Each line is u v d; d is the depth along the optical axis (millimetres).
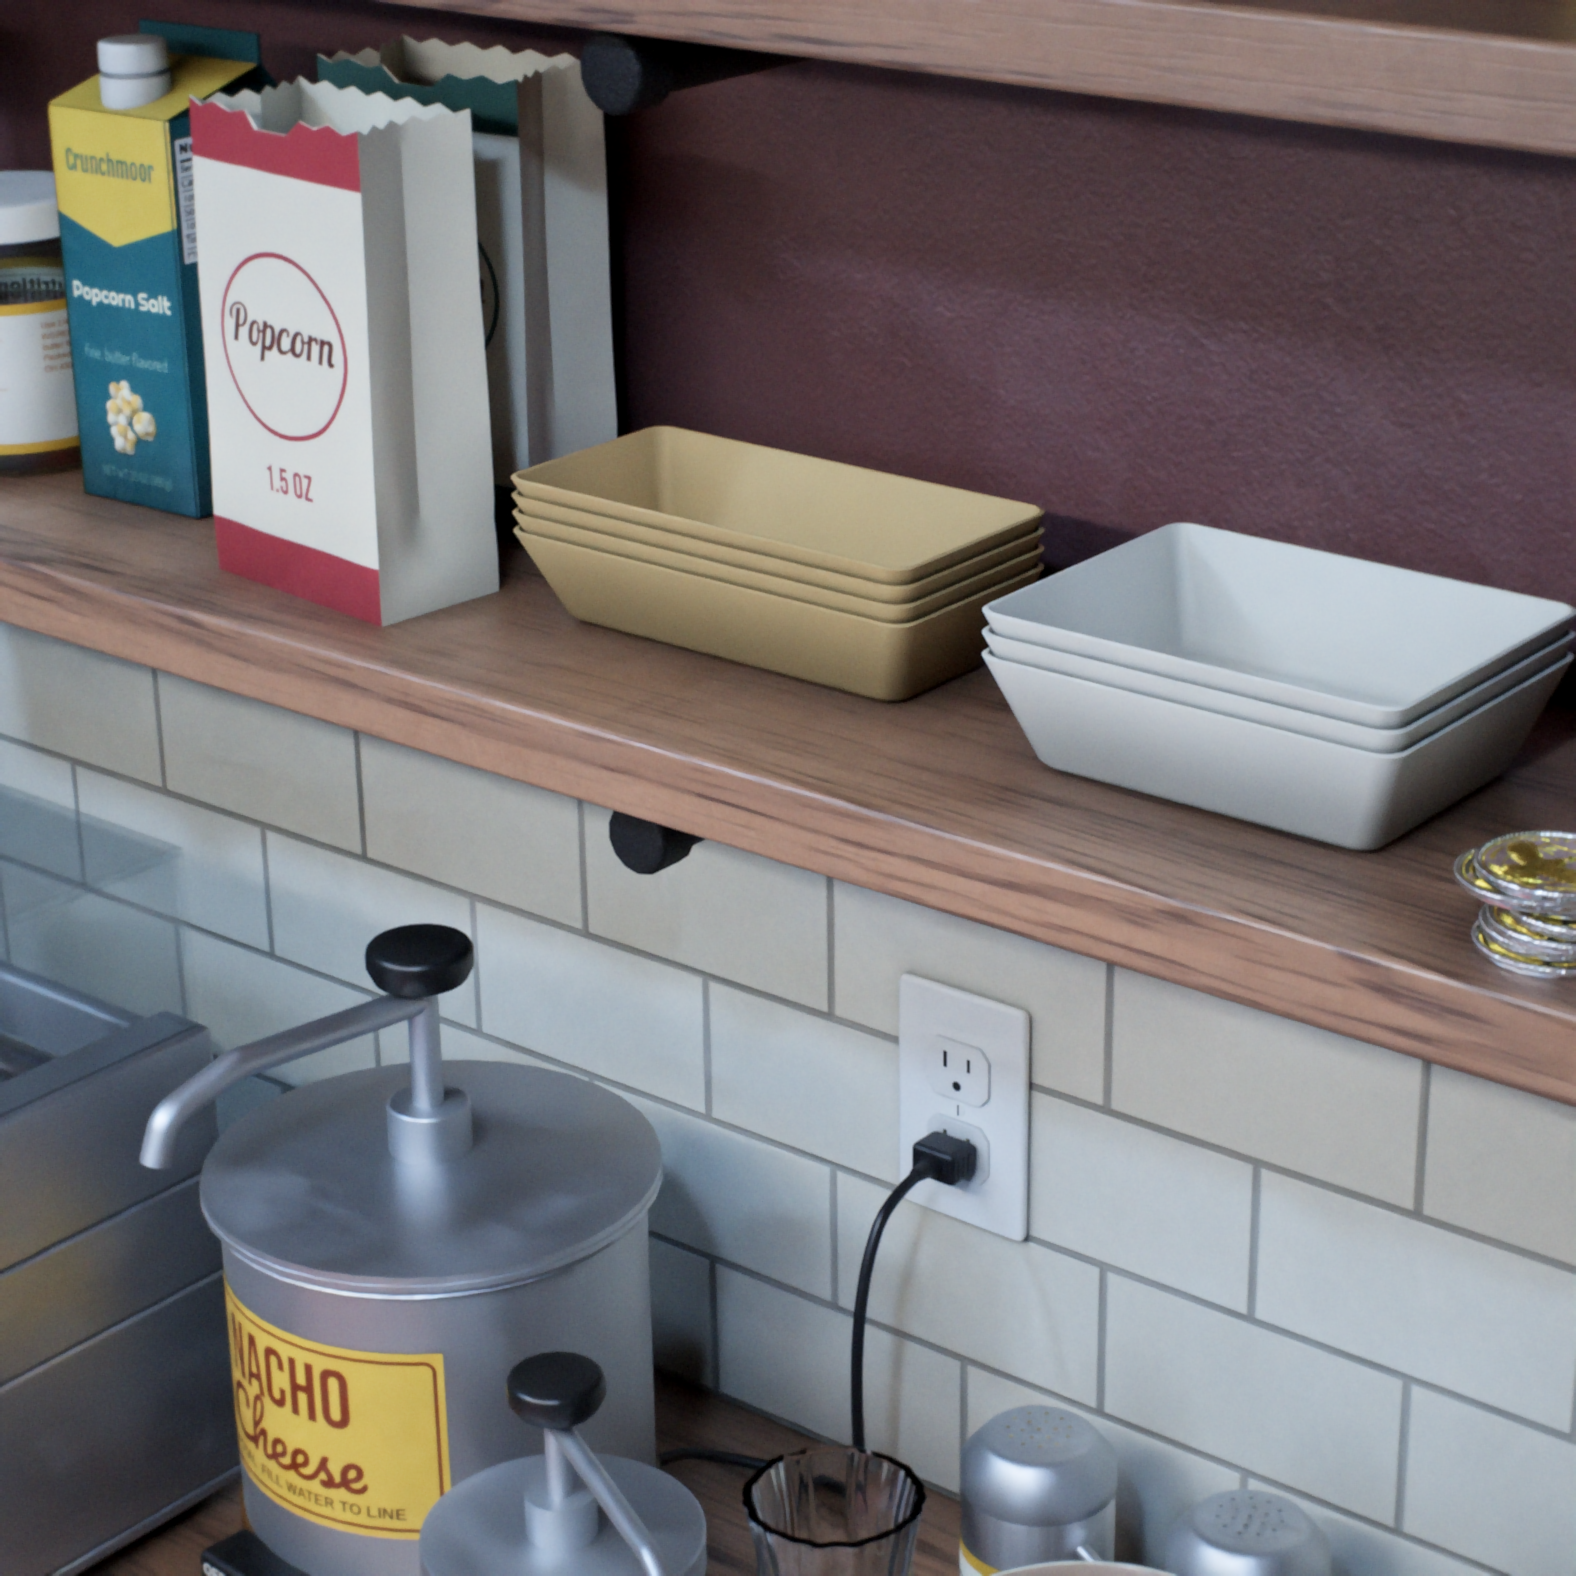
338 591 1411
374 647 1373
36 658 1887
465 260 1380
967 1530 1475
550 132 1458
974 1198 1551
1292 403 1336
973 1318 1582
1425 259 1280
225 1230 1438
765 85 1455
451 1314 1416
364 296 1348
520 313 1456
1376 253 1293
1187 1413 1516
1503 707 1182
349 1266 1408
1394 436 1312
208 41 1517
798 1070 1606
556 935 1685
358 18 1596
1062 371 1402
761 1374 1687
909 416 1460
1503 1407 1405
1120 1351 1530
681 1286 1705
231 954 1856
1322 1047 1408
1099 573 1270
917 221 1425
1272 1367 1477
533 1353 1436
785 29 1129
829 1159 1611
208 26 1663
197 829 1842
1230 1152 1455
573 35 1515
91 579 1458
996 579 1309
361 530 1387
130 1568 1585
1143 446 1387
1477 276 1269
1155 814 1202
